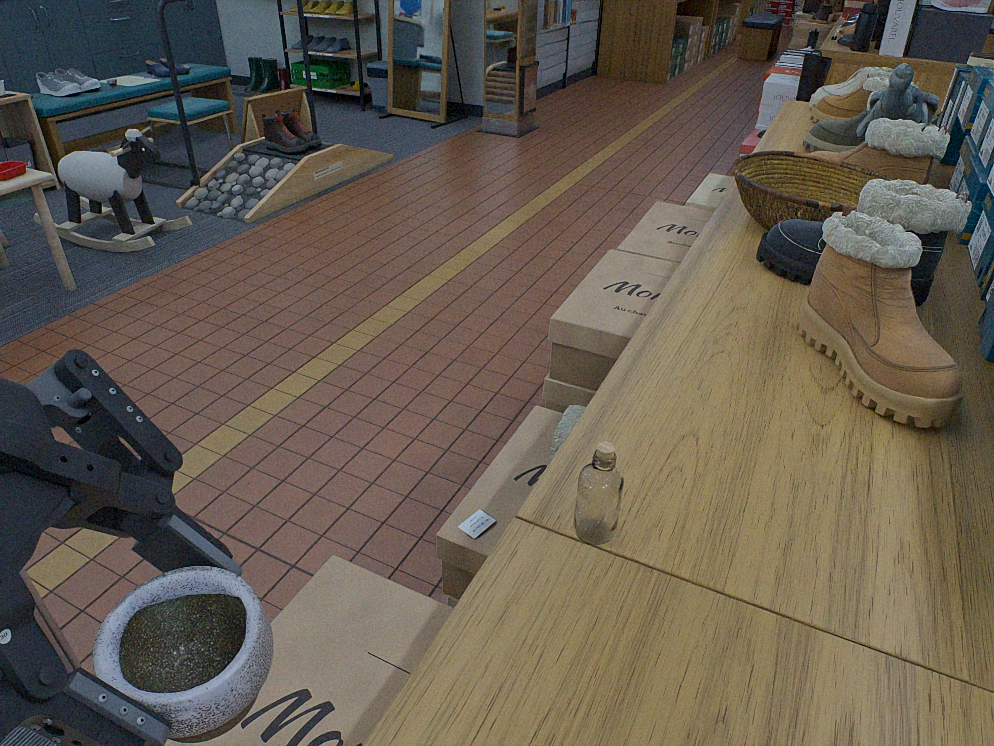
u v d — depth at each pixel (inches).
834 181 52.21
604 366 43.00
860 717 18.38
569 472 26.67
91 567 60.67
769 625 20.90
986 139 49.14
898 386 29.13
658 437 28.62
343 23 213.94
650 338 35.54
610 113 217.83
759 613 21.27
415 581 60.51
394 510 67.94
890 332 30.13
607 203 145.21
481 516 34.47
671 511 24.98
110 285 108.02
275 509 67.49
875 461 27.58
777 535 24.07
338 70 215.47
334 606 24.31
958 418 30.22
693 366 33.36
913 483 26.49
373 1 205.53
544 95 237.34
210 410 80.87
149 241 115.06
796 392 31.66
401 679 22.00
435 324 99.50
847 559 23.17
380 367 89.56
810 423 29.66
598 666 19.63
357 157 155.90
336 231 128.66
